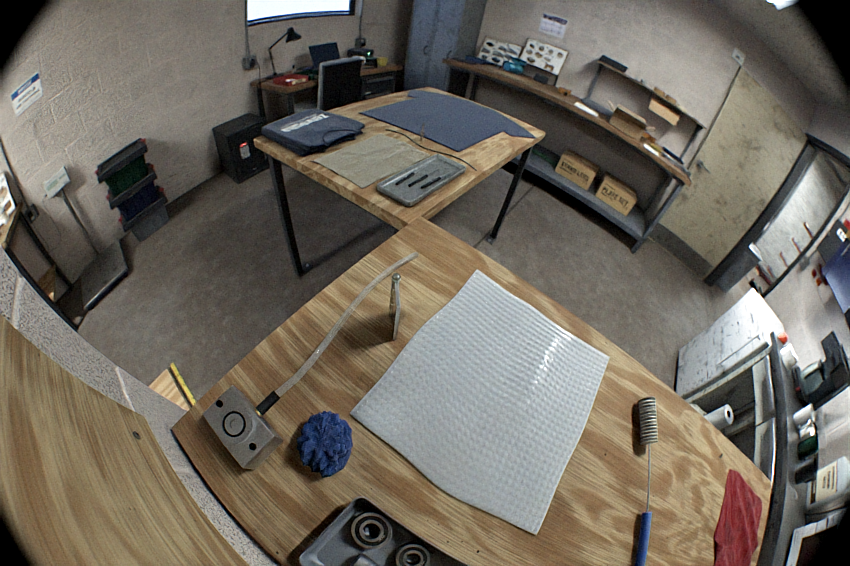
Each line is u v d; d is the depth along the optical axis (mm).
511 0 1848
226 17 1179
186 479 232
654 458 347
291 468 300
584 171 2245
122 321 1167
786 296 905
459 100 1437
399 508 292
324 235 1785
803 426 308
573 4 1553
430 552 260
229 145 1733
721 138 1360
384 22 2351
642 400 395
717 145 1427
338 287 472
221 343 1256
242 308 1393
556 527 286
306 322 425
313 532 256
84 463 73
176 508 139
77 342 171
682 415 398
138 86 998
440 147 998
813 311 594
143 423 194
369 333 431
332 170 812
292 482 289
